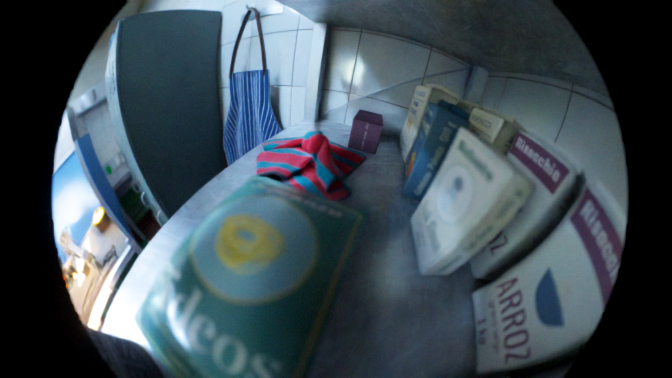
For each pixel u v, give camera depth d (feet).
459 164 0.402
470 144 0.354
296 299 0.253
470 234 0.332
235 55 1.191
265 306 0.220
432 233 0.490
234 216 0.346
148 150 0.915
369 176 0.922
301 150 0.951
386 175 0.962
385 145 1.341
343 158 1.015
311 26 1.024
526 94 0.420
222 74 1.482
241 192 0.461
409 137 1.056
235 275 0.245
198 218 0.512
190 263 0.228
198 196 0.594
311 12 0.666
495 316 0.266
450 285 0.470
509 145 0.473
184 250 0.246
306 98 1.421
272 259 0.287
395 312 0.397
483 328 0.284
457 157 0.415
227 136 1.935
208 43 1.003
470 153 0.353
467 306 0.398
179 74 0.906
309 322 0.241
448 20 0.379
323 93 1.492
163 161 1.177
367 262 0.524
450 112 0.509
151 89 0.650
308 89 1.357
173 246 0.388
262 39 1.058
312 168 0.876
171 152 1.266
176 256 0.234
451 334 0.325
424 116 0.800
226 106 1.810
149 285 0.240
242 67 1.405
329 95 1.493
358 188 0.821
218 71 1.459
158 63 0.552
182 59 0.819
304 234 0.365
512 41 0.205
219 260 0.258
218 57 1.312
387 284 0.469
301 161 0.839
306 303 0.259
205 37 0.898
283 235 0.339
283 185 0.592
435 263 0.438
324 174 0.720
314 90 1.353
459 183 0.393
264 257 0.285
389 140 1.465
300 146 1.057
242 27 0.933
